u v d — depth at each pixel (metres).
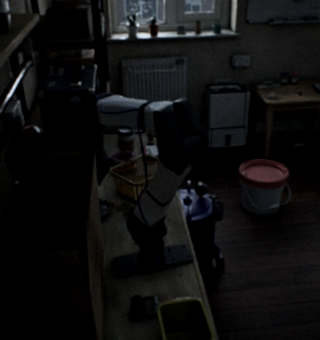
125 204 1.346
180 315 0.889
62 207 0.992
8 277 0.669
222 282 2.311
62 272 0.675
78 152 0.940
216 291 2.254
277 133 4.002
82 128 1.030
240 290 2.258
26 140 1.620
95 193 0.904
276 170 2.896
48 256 0.648
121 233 1.216
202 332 0.865
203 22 3.631
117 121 0.946
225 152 3.679
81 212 1.004
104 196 1.389
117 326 0.928
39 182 0.958
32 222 1.003
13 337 0.741
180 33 3.481
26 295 0.699
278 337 1.993
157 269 1.080
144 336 0.904
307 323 2.061
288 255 2.497
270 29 3.548
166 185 0.927
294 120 3.961
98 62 1.804
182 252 1.124
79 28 1.794
